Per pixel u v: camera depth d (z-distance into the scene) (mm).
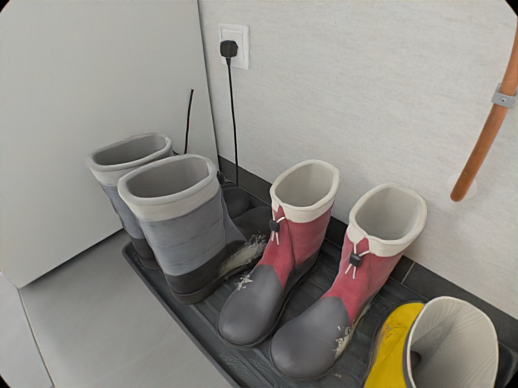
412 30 322
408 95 369
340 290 418
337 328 413
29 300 528
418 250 482
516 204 327
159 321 503
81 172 534
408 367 197
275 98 550
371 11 345
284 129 575
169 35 539
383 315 470
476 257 404
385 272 383
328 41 412
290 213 392
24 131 424
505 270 375
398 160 429
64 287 558
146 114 584
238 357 444
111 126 539
